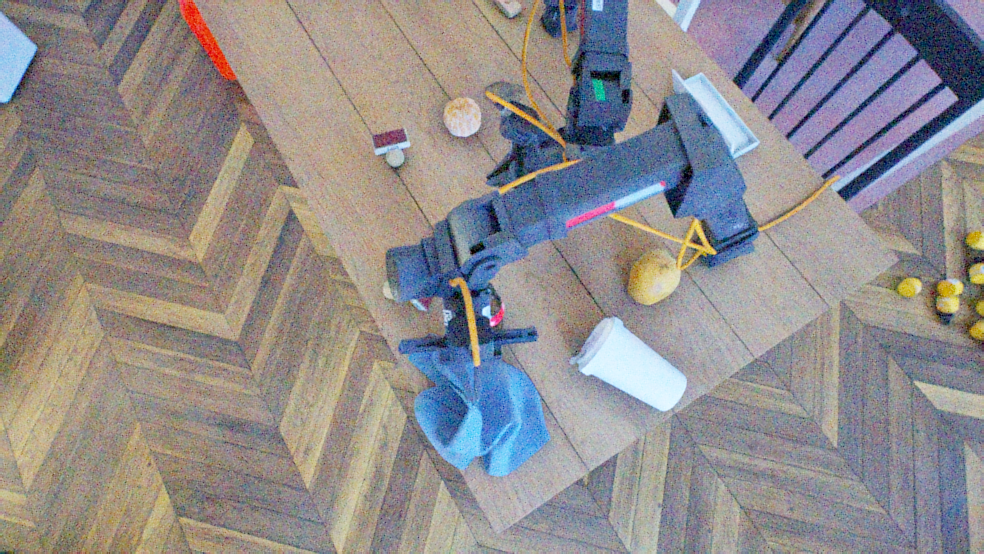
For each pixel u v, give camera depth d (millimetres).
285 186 1788
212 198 1772
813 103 1905
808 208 930
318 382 1573
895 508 1467
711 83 1017
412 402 1555
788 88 1926
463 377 660
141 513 1452
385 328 854
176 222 1742
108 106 1890
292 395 1560
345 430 1528
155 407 1546
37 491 1469
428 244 590
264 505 1461
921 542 1439
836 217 924
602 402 818
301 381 1573
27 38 1922
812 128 1869
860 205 1770
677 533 1443
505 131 713
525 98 1003
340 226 913
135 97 1904
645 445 1519
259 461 1498
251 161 1819
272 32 1052
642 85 1014
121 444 1512
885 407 1557
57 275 1679
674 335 853
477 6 1077
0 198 1767
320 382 1573
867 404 1560
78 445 1510
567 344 848
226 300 1655
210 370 1583
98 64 1951
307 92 1005
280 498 1467
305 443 1515
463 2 1080
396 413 1544
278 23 1060
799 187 943
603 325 794
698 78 1015
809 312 867
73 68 1944
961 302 1665
